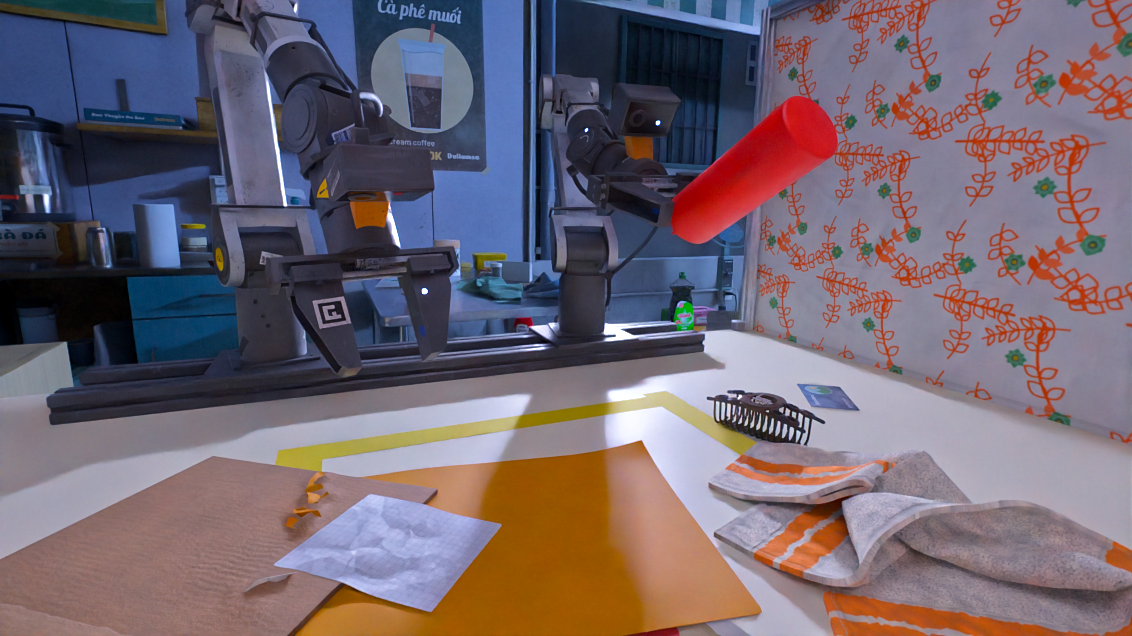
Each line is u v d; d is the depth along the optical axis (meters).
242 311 0.618
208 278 1.787
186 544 0.352
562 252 0.771
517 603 0.309
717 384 0.710
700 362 0.811
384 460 0.481
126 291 2.048
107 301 2.029
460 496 0.422
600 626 0.293
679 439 0.538
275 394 0.618
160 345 1.762
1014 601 0.315
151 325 1.743
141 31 1.960
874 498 0.347
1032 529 0.363
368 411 0.593
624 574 0.335
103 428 0.535
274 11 0.526
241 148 0.605
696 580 0.333
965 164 0.675
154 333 1.750
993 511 0.361
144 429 0.535
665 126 0.609
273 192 0.628
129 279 1.700
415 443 0.516
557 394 0.659
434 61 2.384
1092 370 0.573
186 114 2.056
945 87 0.691
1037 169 0.606
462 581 0.326
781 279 0.965
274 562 0.335
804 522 0.384
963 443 0.543
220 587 0.313
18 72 1.846
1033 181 0.611
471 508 0.405
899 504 0.335
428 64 2.376
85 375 0.605
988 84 0.646
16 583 0.313
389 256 0.459
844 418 0.602
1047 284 0.604
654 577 0.333
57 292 1.965
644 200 0.561
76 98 1.919
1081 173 0.571
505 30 2.490
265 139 0.623
